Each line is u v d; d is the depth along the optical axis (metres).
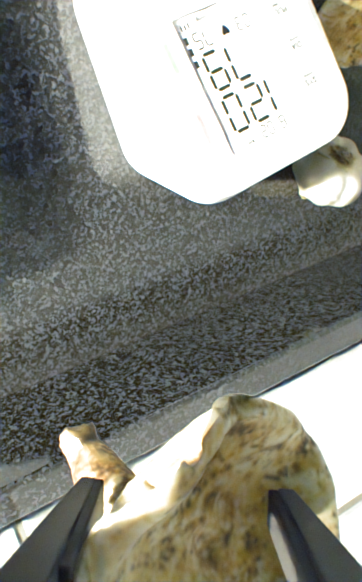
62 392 0.264
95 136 0.251
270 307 0.304
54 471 0.214
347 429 0.251
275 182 0.314
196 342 0.284
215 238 0.306
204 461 0.080
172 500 0.076
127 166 0.264
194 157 0.224
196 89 0.223
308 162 0.289
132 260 0.284
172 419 0.236
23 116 0.232
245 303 0.316
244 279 0.328
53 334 0.276
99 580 0.073
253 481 0.102
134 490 0.083
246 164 0.232
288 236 0.334
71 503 0.090
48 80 0.232
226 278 0.321
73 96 0.239
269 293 0.322
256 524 0.101
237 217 0.309
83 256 0.269
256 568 0.099
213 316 0.309
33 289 0.262
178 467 0.076
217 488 0.096
